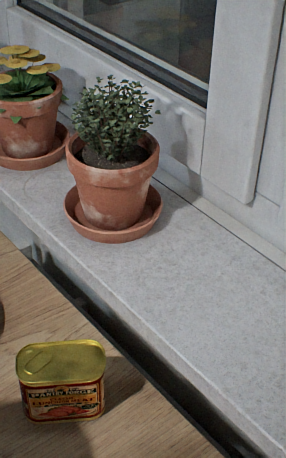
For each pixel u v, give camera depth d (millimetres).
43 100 807
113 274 704
